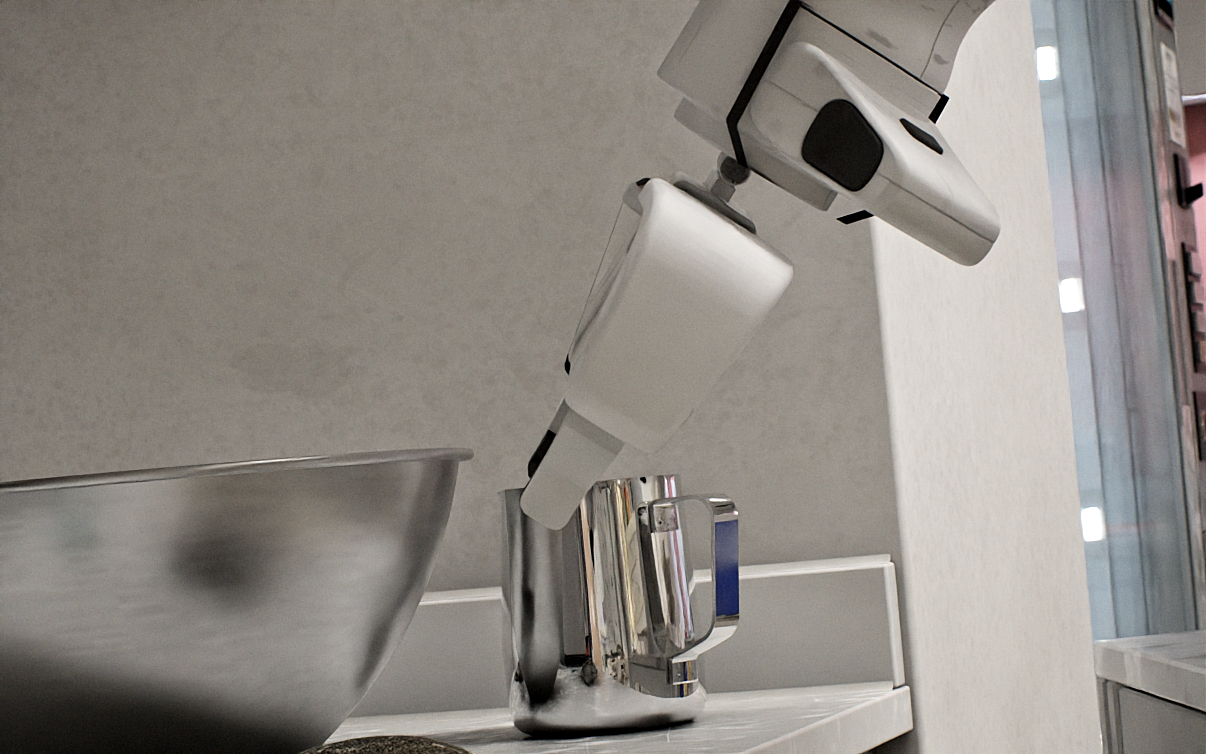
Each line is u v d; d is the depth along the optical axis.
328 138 1.487
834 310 1.398
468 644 1.441
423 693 1.449
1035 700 1.653
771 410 1.409
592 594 1.256
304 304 1.491
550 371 1.447
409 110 1.473
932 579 1.429
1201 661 1.066
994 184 1.686
